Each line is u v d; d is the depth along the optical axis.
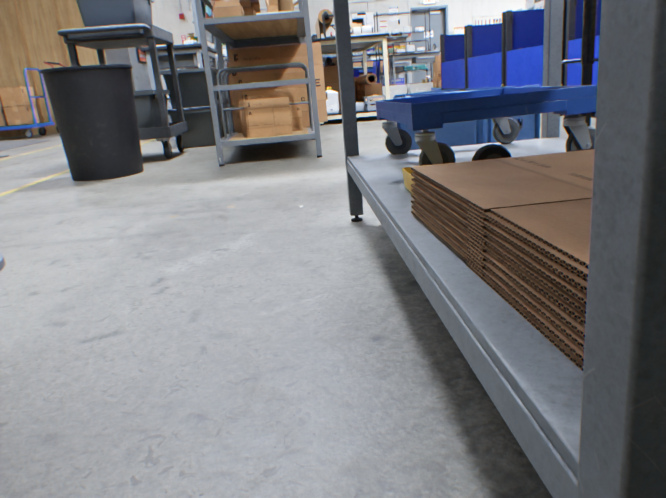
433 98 1.541
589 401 0.263
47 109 8.463
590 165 0.712
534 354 0.403
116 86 2.949
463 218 0.602
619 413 0.237
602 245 0.237
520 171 0.711
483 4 14.332
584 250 0.390
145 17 3.735
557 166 0.724
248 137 3.242
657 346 0.222
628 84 0.207
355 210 1.635
